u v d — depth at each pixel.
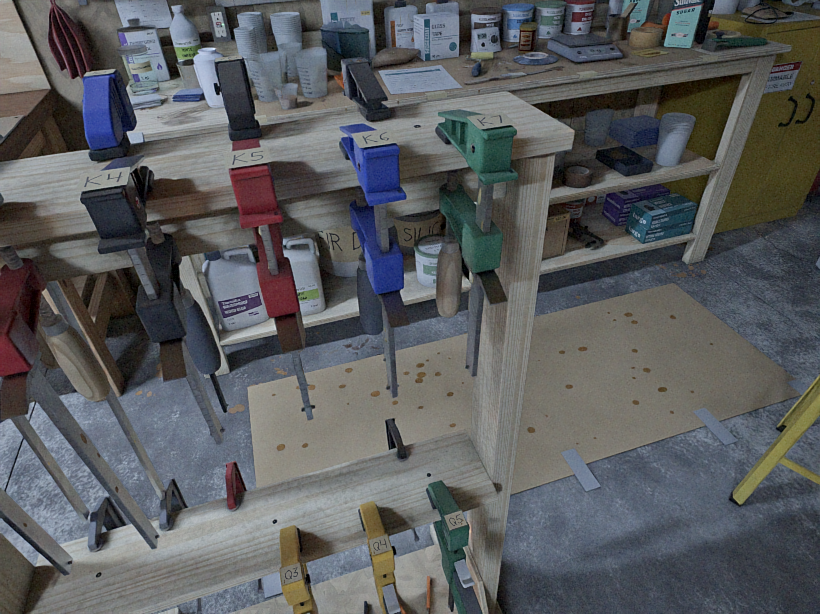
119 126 0.476
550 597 1.258
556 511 1.433
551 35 2.032
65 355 0.475
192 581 0.731
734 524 1.383
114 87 0.491
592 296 2.193
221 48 1.826
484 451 0.841
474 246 0.445
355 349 1.991
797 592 1.244
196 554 0.762
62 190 0.418
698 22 1.783
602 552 1.339
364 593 1.235
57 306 0.600
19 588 0.711
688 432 1.623
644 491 1.470
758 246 2.443
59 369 1.972
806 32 2.024
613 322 2.048
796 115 2.256
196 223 0.473
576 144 2.297
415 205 0.531
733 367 1.829
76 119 1.835
